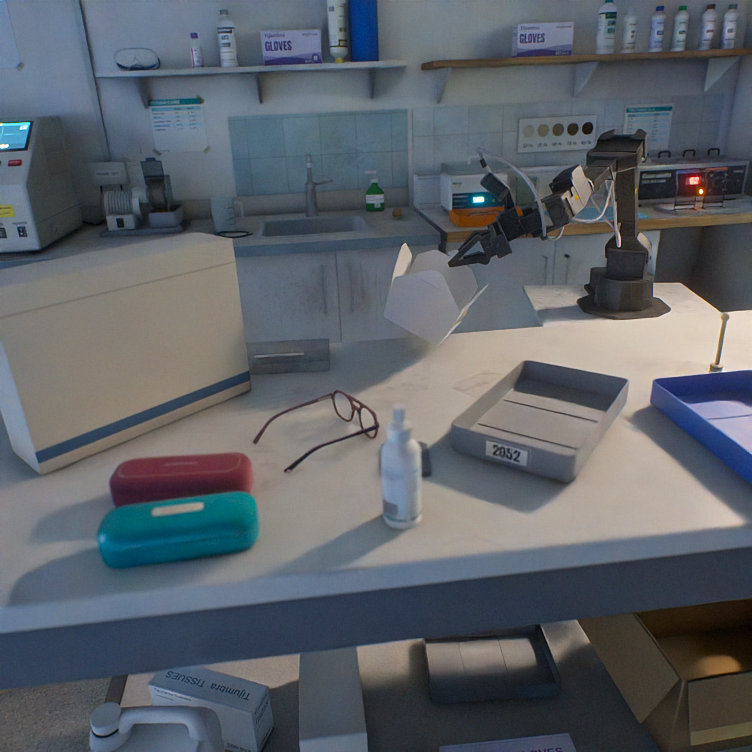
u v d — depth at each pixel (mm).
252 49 2484
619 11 2584
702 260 2962
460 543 667
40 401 798
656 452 818
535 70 2635
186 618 684
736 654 1335
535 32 2440
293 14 2453
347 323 2324
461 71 2604
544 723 1213
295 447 868
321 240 2170
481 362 1118
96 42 2413
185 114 2545
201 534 646
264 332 2300
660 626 1368
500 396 952
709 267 2915
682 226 2296
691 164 2463
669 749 1123
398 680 1316
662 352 1126
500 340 1214
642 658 1136
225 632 698
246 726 1139
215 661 713
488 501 734
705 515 694
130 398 888
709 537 677
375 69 2436
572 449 816
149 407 914
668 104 2742
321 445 807
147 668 705
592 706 1242
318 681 1023
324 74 2548
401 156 2700
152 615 677
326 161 2673
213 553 658
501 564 658
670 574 742
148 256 857
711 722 1064
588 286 1722
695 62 2697
